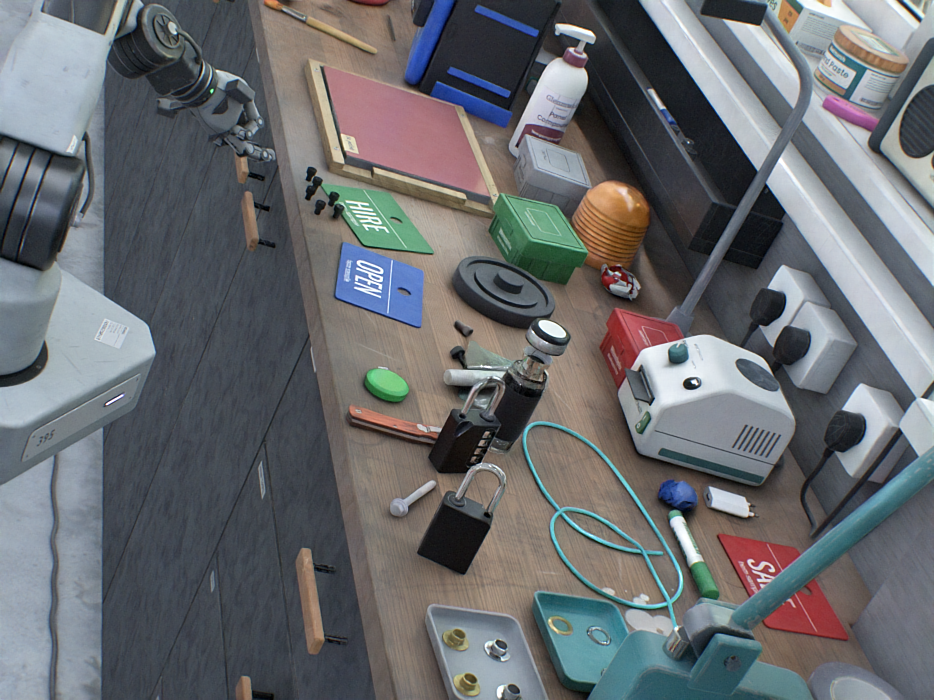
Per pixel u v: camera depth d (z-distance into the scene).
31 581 2.710
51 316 1.723
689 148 2.396
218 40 2.964
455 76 2.564
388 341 1.874
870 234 2.011
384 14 2.829
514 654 1.478
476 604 1.526
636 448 1.880
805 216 2.053
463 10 2.510
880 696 1.589
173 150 3.129
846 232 2.006
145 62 1.896
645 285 2.305
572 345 2.055
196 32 3.207
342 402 1.726
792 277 2.070
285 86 2.382
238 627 1.922
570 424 1.884
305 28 2.615
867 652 1.729
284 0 2.684
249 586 1.921
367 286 1.959
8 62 1.533
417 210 2.207
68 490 2.941
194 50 1.933
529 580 1.592
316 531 1.734
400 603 1.481
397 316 1.927
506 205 2.194
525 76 2.558
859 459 1.847
